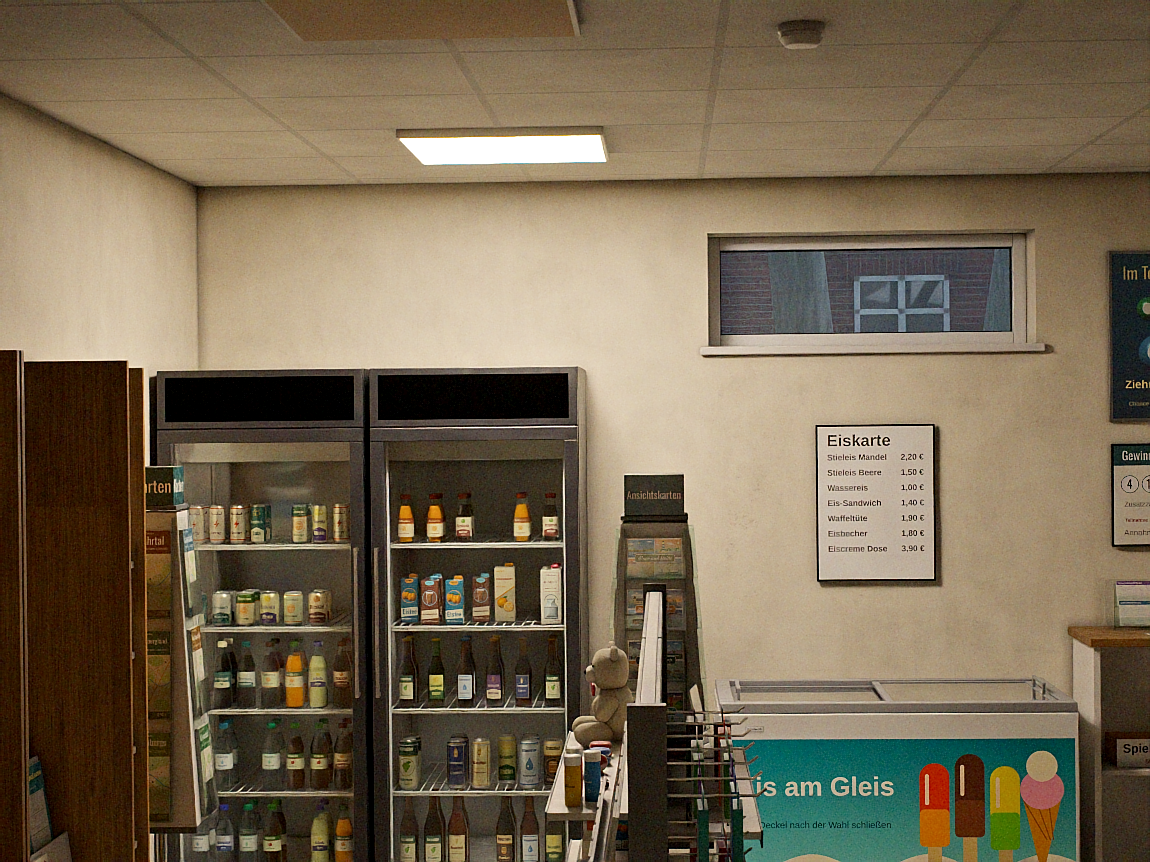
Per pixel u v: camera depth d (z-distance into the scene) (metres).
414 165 6.887
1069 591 7.336
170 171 6.982
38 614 4.784
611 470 7.403
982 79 5.211
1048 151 6.693
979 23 4.452
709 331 7.569
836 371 7.366
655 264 7.391
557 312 7.408
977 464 7.347
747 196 7.375
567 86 5.252
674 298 7.389
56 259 5.732
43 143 5.623
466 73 5.034
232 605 6.928
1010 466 7.342
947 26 4.483
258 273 7.454
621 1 4.171
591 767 4.227
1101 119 5.961
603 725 4.934
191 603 5.730
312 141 6.255
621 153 6.626
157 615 5.658
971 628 7.352
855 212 7.359
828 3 4.215
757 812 4.282
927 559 7.335
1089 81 5.262
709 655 7.393
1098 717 6.971
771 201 7.372
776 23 4.427
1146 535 7.301
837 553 7.349
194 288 7.411
